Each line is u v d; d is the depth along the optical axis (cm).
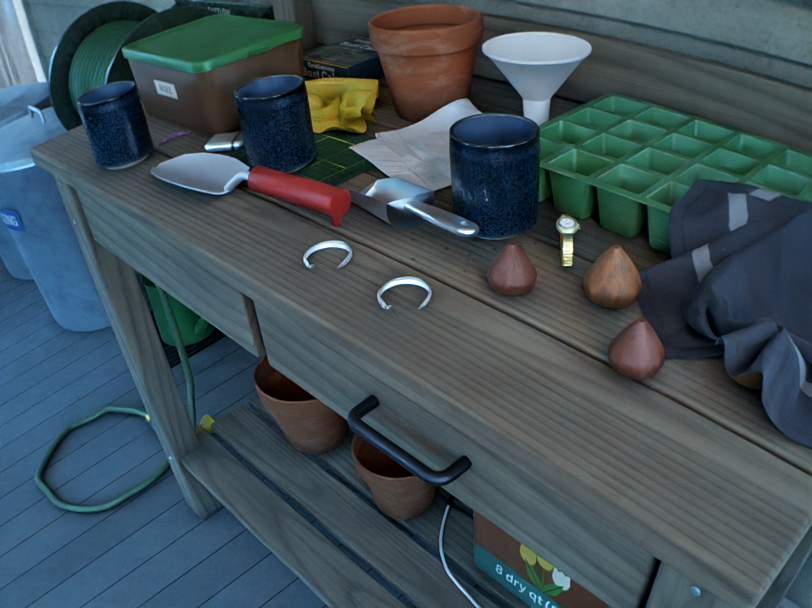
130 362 128.4
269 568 145.6
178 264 85.4
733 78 69.5
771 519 39.7
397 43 78.4
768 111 68.5
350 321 58.2
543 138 68.8
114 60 113.5
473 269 61.7
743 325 48.7
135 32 113.3
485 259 62.7
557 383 50.3
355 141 84.0
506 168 58.6
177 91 91.1
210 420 173.4
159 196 80.2
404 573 119.0
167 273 90.2
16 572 150.7
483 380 51.3
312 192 67.1
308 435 135.8
